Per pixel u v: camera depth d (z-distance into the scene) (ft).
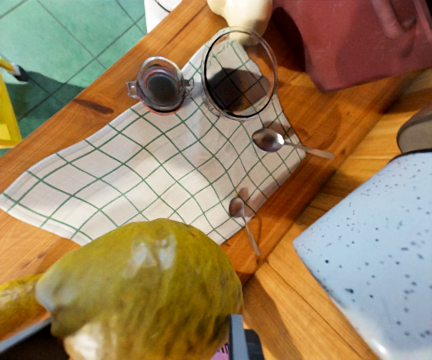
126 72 1.019
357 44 1.036
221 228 1.320
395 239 0.236
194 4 1.093
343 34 1.041
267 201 1.427
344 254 0.259
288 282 1.231
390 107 1.727
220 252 0.369
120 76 1.012
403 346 0.201
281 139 1.327
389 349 0.204
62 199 0.991
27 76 3.128
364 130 1.665
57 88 3.264
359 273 0.238
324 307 1.013
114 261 0.253
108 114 1.014
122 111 1.033
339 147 1.598
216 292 0.291
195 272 0.281
